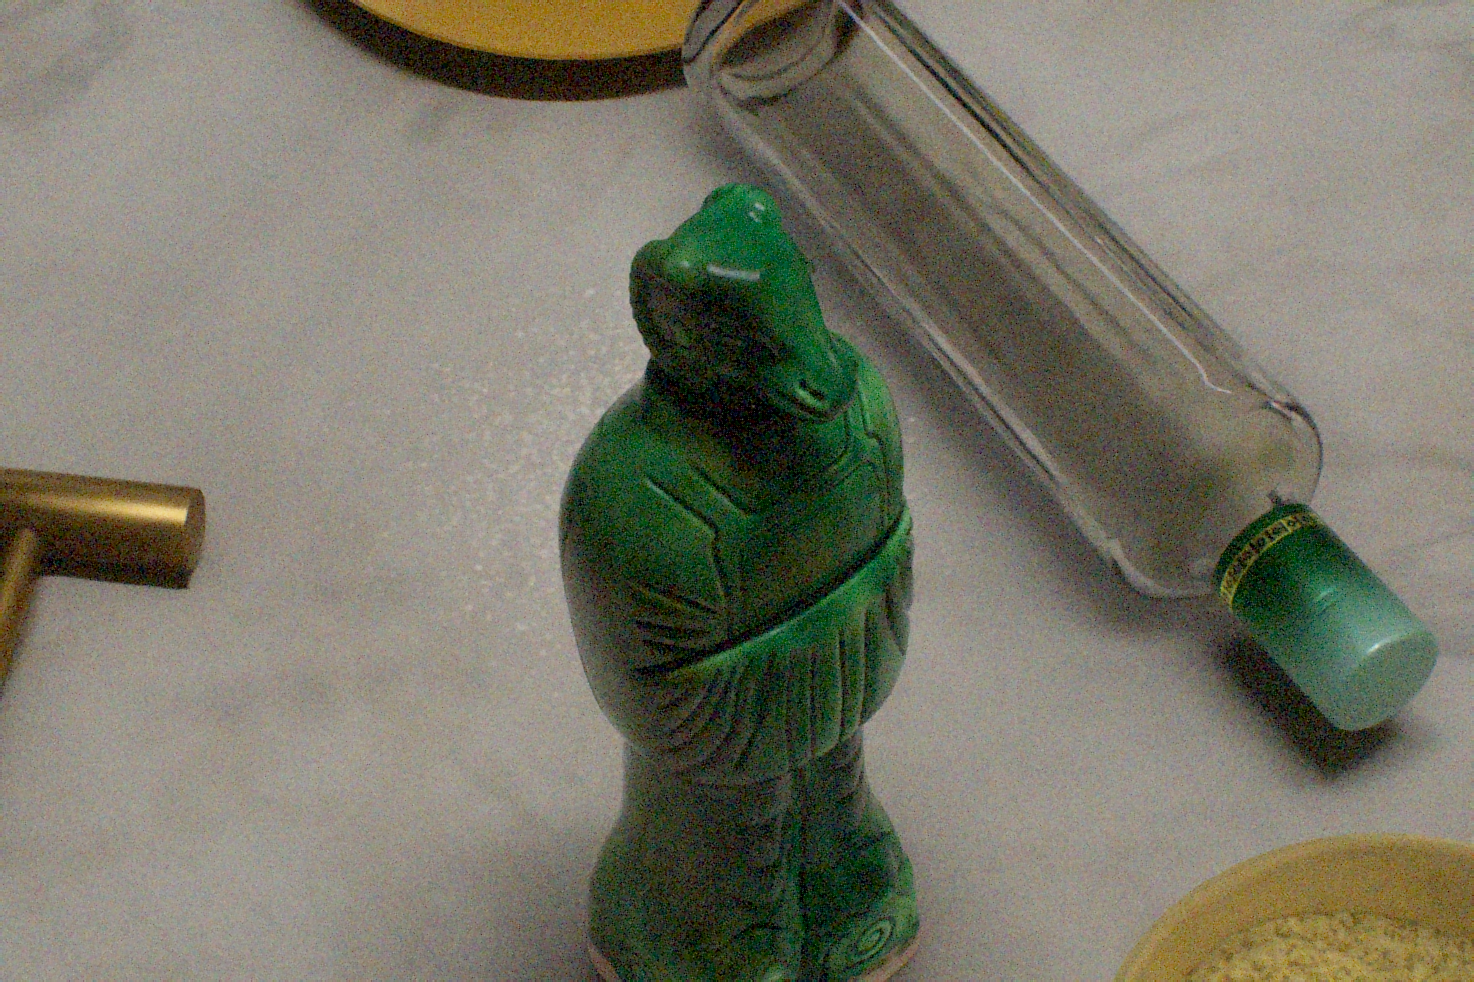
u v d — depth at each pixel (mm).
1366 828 1030
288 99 1201
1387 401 1117
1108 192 1169
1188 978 951
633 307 837
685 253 819
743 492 849
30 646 1078
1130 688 1059
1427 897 960
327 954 1015
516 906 1022
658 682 879
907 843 1031
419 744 1054
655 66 1206
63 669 1073
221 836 1038
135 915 1024
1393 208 1162
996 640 1070
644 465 849
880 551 888
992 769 1044
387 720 1059
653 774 932
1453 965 962
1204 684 1059
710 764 900
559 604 1081
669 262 818
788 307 820
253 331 1145
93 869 1033
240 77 1208
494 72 1206
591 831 1036
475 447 1116
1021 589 1080
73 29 1222
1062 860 1026
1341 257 1151
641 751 911
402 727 1058
